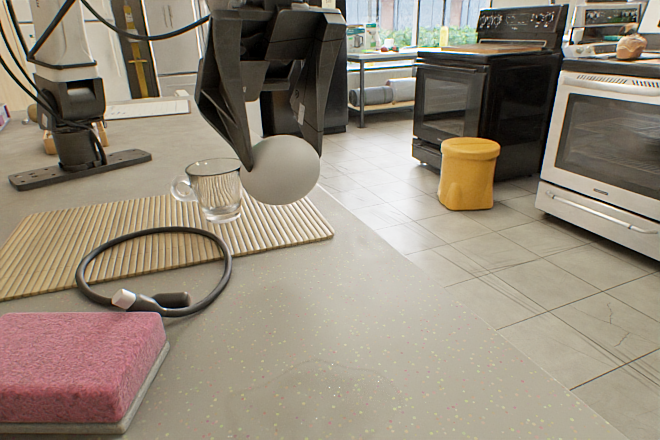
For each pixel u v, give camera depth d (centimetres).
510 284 193.8
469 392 25.4
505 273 202.3
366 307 33.3
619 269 202.3
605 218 210.6
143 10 353.9
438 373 26.8
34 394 22.3
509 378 26.3
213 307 33.9
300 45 36.8
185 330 31.4
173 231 45.6
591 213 217.1
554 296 184.5
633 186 201.3
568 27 594.4
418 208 275.6
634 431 123.7
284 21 33.8
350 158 382.1
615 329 164.0
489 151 252.6
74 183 62.8
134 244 43.5
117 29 47.4
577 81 211.7
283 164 35.2
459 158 256.2
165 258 40.7
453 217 261.4
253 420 24.0
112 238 45.0
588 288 189.1
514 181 315.3
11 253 42.6
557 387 25.5
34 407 22.7
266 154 35.7
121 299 27.9
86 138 64.5
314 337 30.3
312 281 36.9
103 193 58.6
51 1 53.4
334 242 43.3
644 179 231.5
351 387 26.0
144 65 435.4
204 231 44.4
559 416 23.6
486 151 252.1
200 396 25.7
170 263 39.8
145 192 58.4
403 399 25.1
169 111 112.7
